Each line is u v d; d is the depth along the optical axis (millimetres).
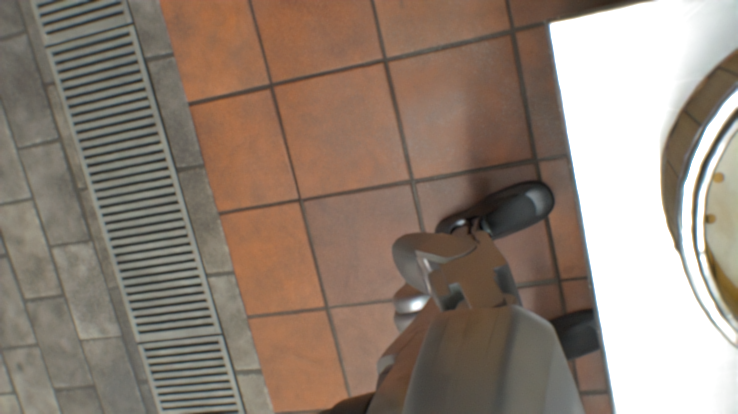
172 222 1344
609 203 306
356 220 1243
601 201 306
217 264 1341
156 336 1420
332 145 1219
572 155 305
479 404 182
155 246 1367
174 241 1353
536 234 1165
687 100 284
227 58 1230
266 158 1258
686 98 287
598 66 293
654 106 291
